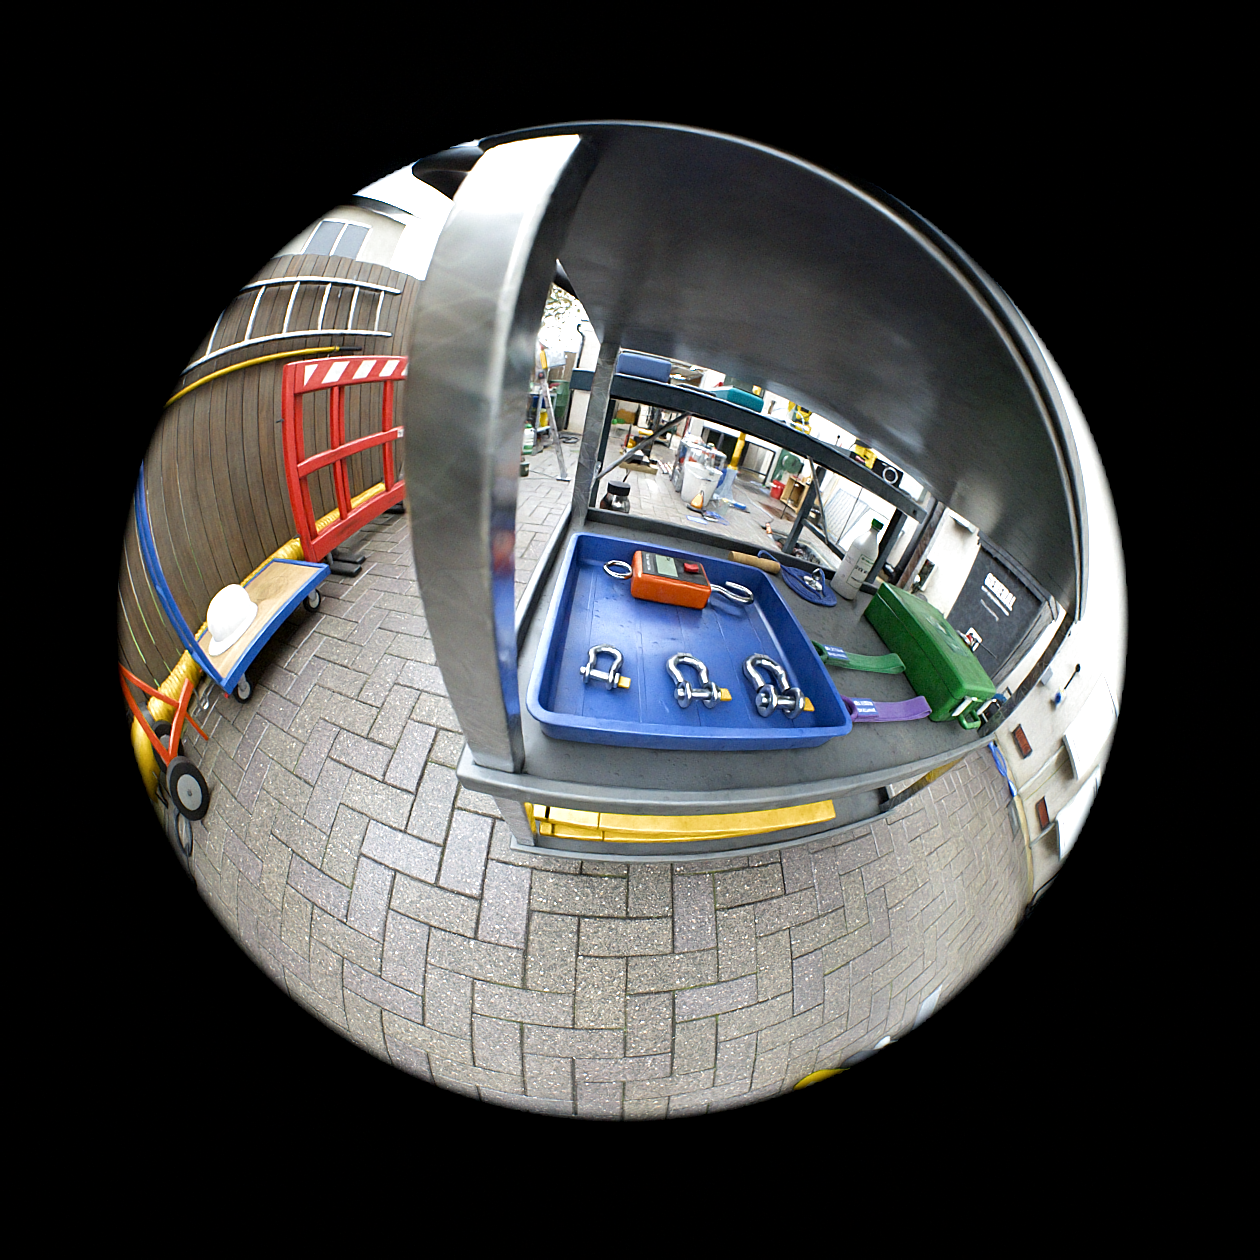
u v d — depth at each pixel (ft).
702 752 0.811
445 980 0.722
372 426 4.463
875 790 1.837
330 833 1.215
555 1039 0.519
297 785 1.322
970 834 1.588
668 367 1.507
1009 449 0.200
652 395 1.602
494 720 0.454
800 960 1.044
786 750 0.849
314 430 2.886
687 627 1.220
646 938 1.311
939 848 1.604
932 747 0.902
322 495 3.744
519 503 6.329
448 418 0.190
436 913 1.132
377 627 2.911
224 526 1.567
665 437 20.839
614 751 0.771
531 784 0.581
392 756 1.940
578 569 1.387
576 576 1.339
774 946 1.204
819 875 1.684
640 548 1.424
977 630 2.763
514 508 0.320
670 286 0.402
